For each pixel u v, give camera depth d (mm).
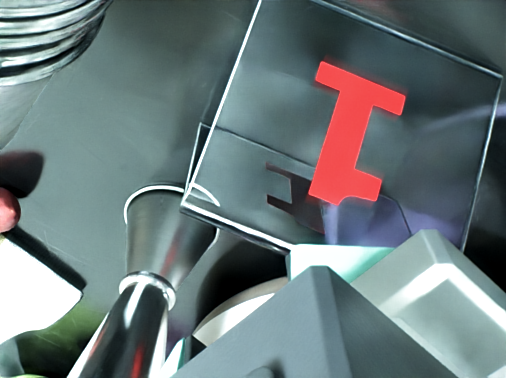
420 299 103
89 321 424
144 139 319
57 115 323
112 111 313
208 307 387
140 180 337
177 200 331
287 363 84
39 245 389
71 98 314
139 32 283
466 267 106
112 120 317
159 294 309
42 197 362
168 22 277
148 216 330
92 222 365
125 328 290
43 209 368
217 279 370
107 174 340
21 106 252
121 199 349
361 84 245
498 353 106
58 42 215
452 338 105
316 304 87
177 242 323
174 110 304
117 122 317
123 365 275
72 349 450
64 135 330
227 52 279
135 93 304
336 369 77
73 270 396
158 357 289
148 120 312
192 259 329
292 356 84
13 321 418
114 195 348
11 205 346
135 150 325
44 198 362
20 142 340
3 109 245
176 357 157
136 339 286
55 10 195
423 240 107
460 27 249
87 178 345
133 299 303
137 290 308
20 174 355
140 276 312
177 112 305
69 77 307
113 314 299
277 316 92
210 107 299
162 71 293
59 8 195
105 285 397
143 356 282
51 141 335
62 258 391
